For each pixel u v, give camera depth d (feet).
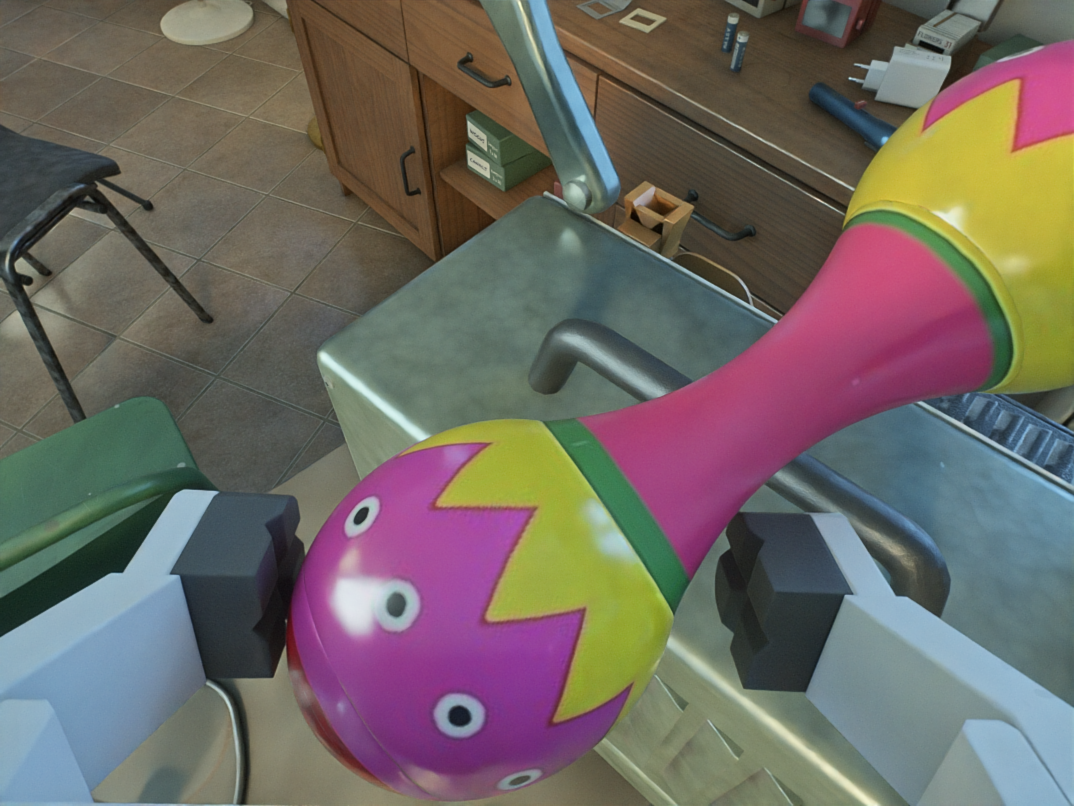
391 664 0.242
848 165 2.759
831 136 2.874
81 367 5.598
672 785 0.950
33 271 6.242
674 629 0.687
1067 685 0.655
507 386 0.860
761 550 0.293
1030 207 0.265
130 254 6.375
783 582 0.278
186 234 6.537
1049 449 0.905
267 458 5.102
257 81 8.099
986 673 0.241
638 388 0.705
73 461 3.341
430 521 0.254
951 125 0.292
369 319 0.925
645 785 1.080
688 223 3.408
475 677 0.238
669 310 0.936
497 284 0.964
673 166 3.281
